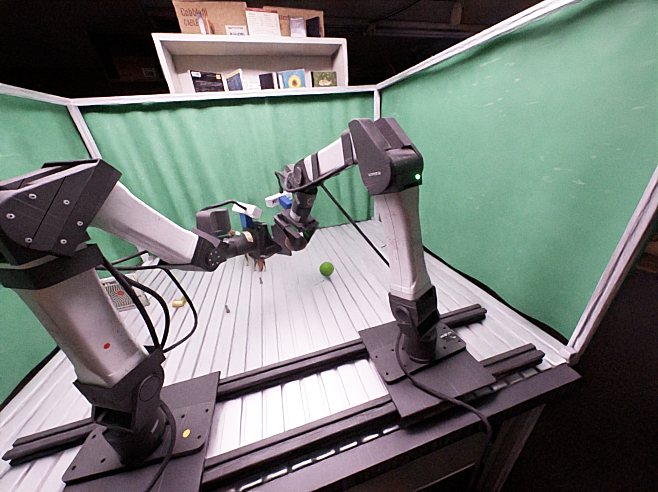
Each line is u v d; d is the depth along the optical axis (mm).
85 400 486
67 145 789
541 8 432
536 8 435
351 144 396
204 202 1085
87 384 304
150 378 339
